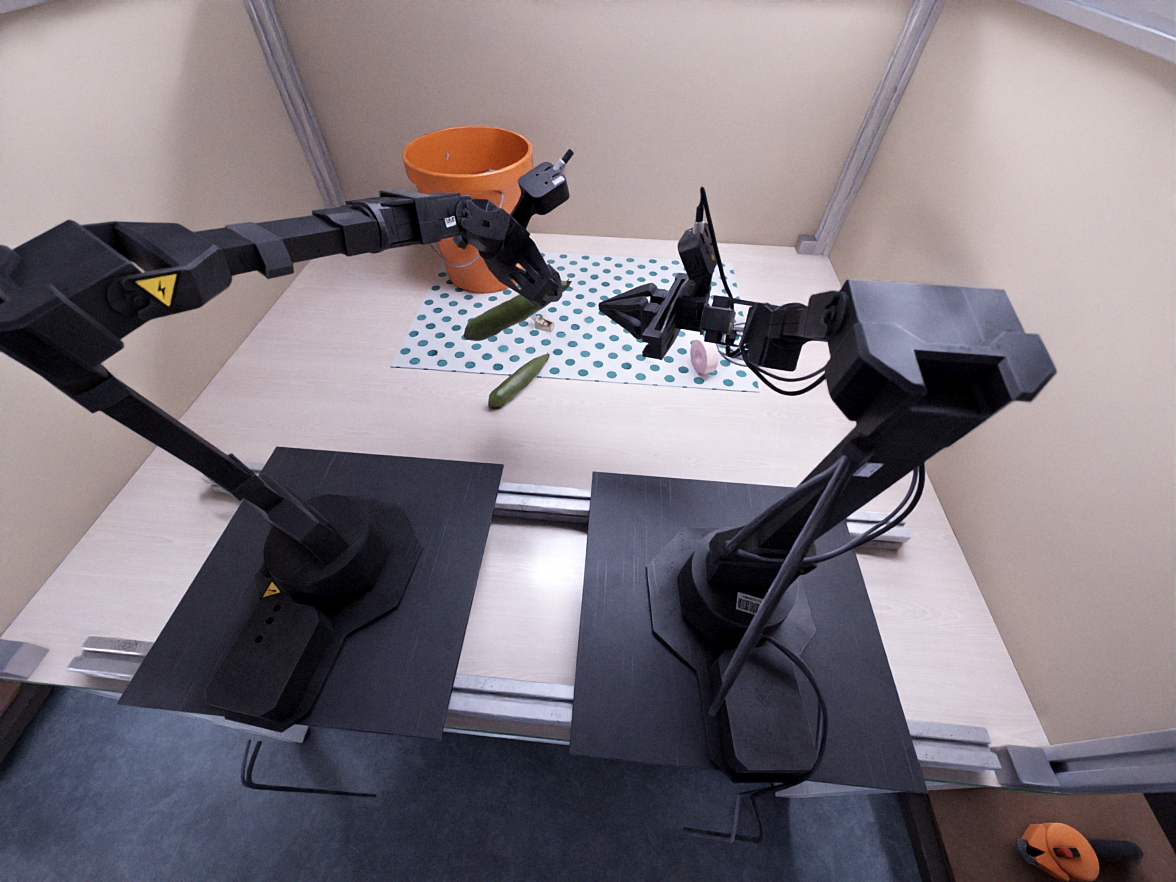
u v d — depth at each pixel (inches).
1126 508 19.45
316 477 28.67
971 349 9.50
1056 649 21.88
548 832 45.04
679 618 23.18
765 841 44.74
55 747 49.03
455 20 37.58
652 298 24.13
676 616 23.24
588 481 30.82
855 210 43.46
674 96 40.18
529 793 46.90
